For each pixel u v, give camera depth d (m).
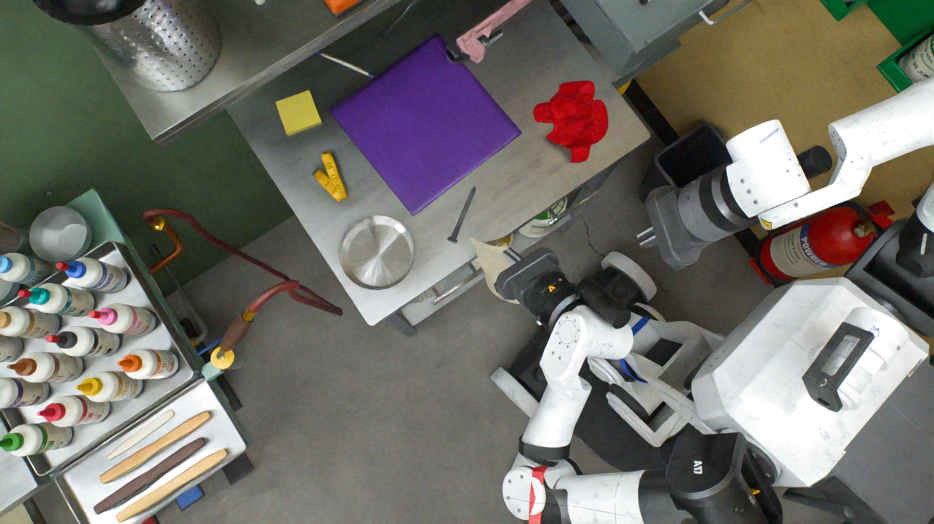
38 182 1.257
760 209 0.759
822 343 0.815
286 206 2.119
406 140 1.329
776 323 0.878
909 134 0.692
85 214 1.304
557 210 1.791
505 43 1.372
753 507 0.812
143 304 1.257
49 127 1.145
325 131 1.335
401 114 1.338
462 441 2.103
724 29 1.659
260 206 1.993
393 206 1.309
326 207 1.307
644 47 1.225
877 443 0.808
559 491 0.948
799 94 1.561
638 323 1.478
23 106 1.066
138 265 1.276
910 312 0.866
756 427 0.833
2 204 1.249
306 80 1.353
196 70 0.929
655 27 1.230
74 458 1.189
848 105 1.446
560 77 1.360
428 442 2.101
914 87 0.698
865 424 0.815
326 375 2.134
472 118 1.337
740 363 0.868
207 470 1.224
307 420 2.109
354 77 1.355
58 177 1.281
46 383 1.220
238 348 2.146
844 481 0.801
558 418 0.983
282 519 2.056
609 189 2.253
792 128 1.656
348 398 2.122
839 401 0.728
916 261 0.852
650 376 1.312
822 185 1.685
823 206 0.724
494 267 1.259
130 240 1.681
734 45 1.662
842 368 0.716
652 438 1.799
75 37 1.009
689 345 1.313
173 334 1.219
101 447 1.217
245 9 0.978
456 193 1.315
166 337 1.246
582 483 0.944
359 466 2.086
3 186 1.206
